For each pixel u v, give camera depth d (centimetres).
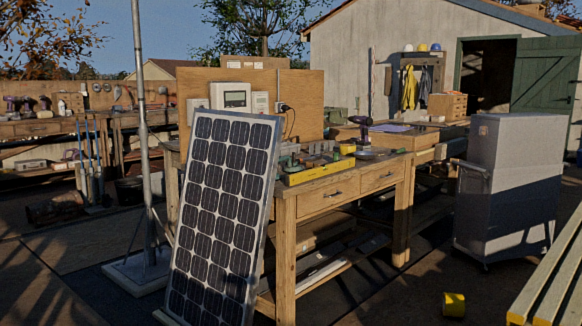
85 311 234.1
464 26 737.3
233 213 200.0
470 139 285.0
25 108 489.8
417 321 226.7
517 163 271.3
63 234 346.0
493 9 699.4
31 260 297.5
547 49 646.9
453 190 413.1
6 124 432.8
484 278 275.5
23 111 492.4
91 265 290.6
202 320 208.8
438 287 263.4
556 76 641.6
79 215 392.6
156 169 588.4
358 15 879.7
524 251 289.9
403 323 224.8
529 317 107.7
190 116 232.7
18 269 283.7
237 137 202.7
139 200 428.8
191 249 219.8
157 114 561.8
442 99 466.2
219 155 210.8
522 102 682.5
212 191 212.1
